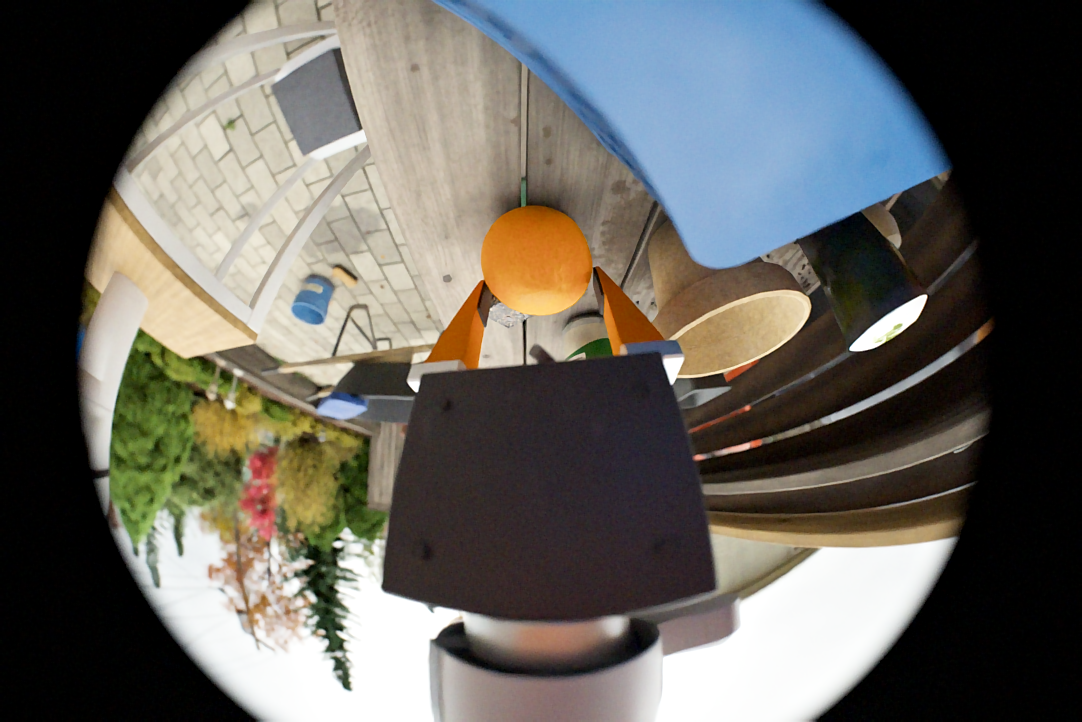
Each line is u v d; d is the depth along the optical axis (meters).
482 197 0.166
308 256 1.118
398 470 0.080
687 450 0.071
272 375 2.084
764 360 0.393
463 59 0.078
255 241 0.893
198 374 1.343
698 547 0.052
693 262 0.152
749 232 0.064
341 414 1.392
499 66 0.085
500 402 0.093
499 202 0.171
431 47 0.068
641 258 0.227
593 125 0.089
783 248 0.195
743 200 0.054
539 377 0.098
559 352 0.398
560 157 0.141
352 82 0.072
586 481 0.071
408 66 0.075
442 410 0.093
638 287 0.266
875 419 0.157
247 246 0.897
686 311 0.139
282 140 0.521
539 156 0.140
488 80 0.092
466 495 0.073
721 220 0.062
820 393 0.263
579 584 0.053
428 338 2.077
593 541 0.060
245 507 2.621
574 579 0.054
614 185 0.160
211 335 0.210
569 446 0.079
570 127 0.122
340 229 1.028
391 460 4.342
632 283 0.260
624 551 0.056
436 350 0.139
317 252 1.113
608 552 0.057
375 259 1.263
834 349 0.236
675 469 0.068
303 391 2.615
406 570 0.058
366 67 0.067
